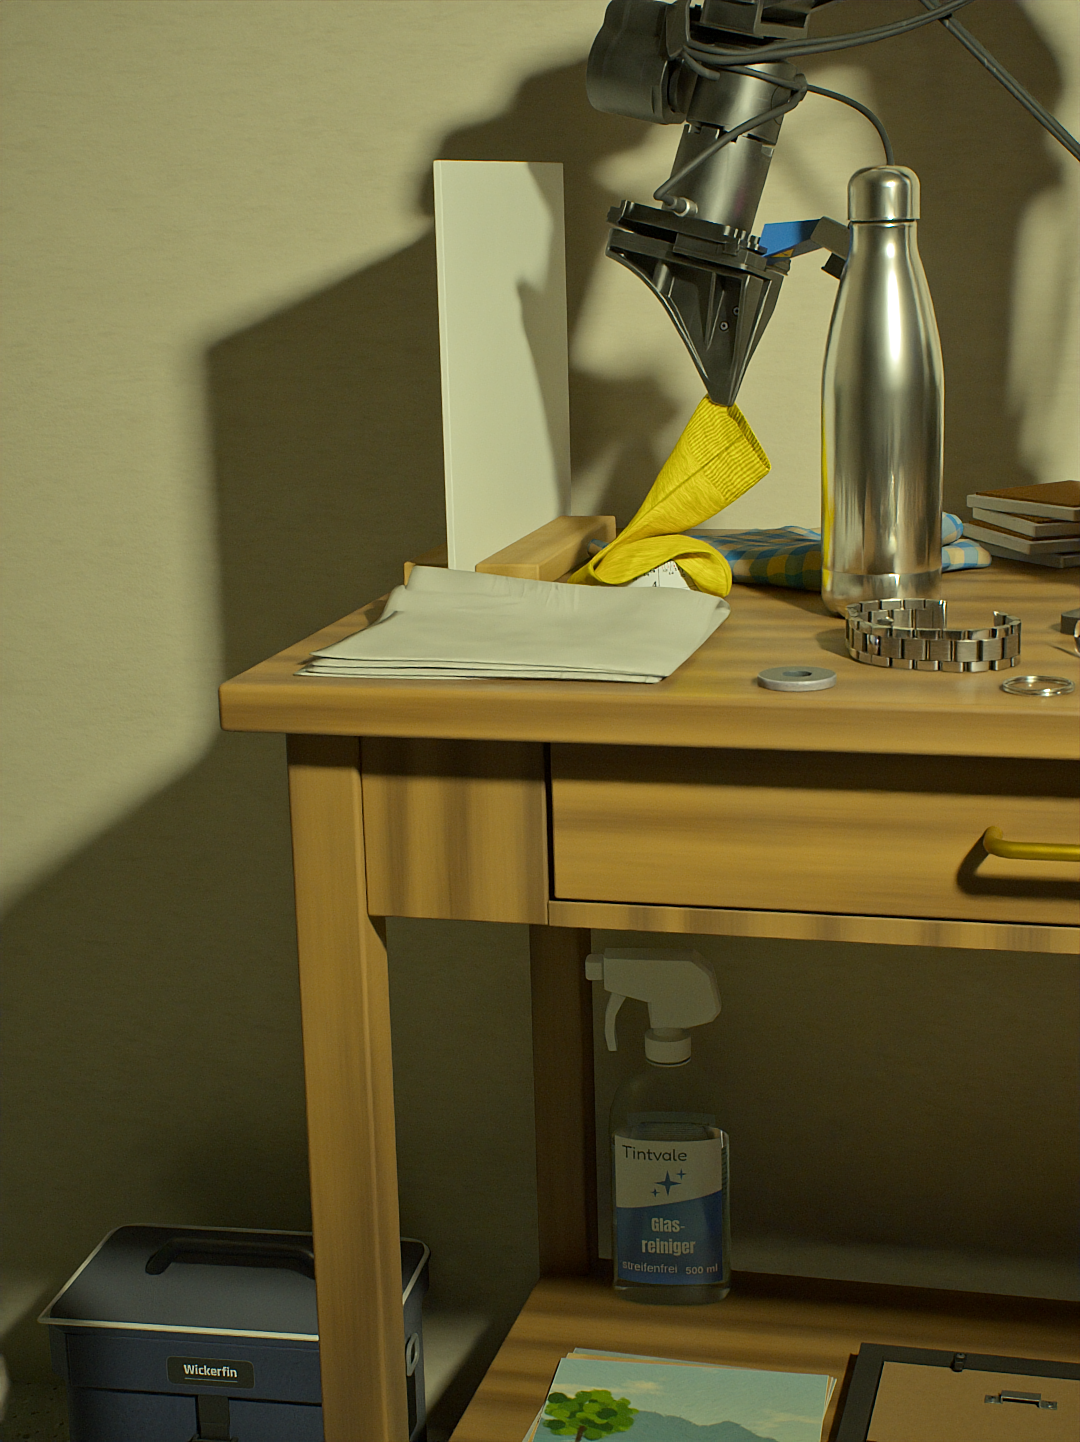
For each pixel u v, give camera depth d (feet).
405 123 5.650
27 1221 6.653
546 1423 5.179
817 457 5.583
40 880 6.387
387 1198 4.282
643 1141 5.622
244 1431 5.836
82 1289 5.987
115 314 5.952
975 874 3.812
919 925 3.862
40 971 6.453
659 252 4.568
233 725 3.965
